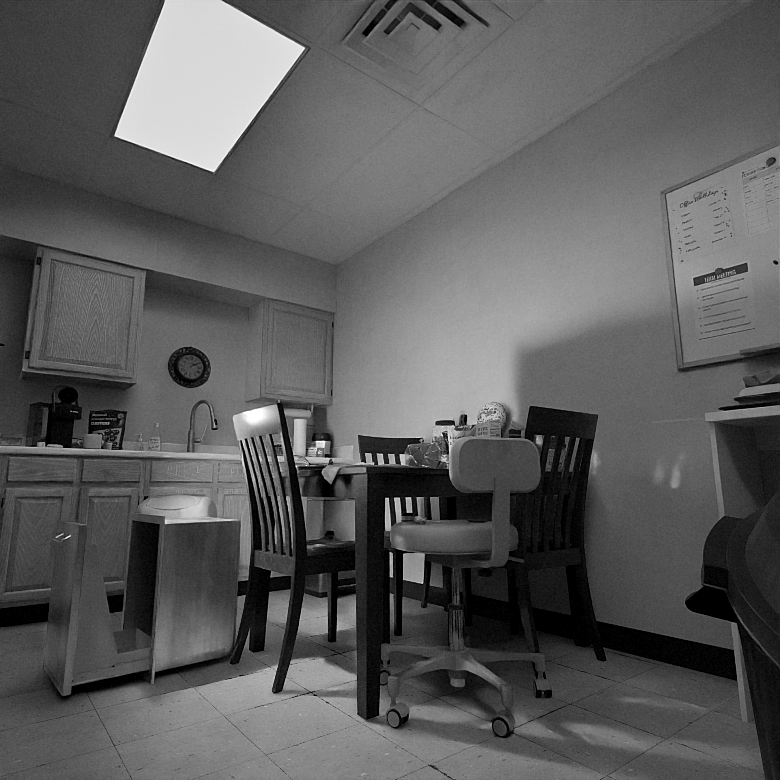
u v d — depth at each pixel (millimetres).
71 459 2877
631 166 2438
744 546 602
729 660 1919
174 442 3823
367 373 3988
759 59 2054
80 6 2099
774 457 1878
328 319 4415
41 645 2352
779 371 1893
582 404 2510
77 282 3290
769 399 1654
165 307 3920
